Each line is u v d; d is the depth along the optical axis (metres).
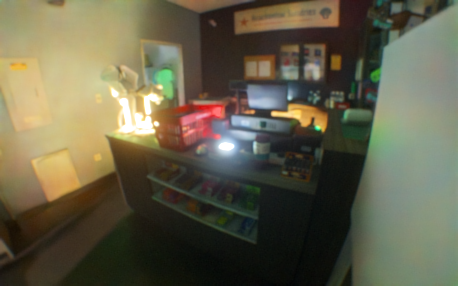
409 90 0.255
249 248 1.021
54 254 1.214
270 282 1.106
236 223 1.129
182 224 1.301
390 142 0.324
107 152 2.402
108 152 2.416
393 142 0.308
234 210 0.985
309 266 0.874
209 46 3.759
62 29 1.649
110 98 2.337
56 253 1.226
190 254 1.352
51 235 1.397
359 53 2.337
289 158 0.802
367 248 0.328
